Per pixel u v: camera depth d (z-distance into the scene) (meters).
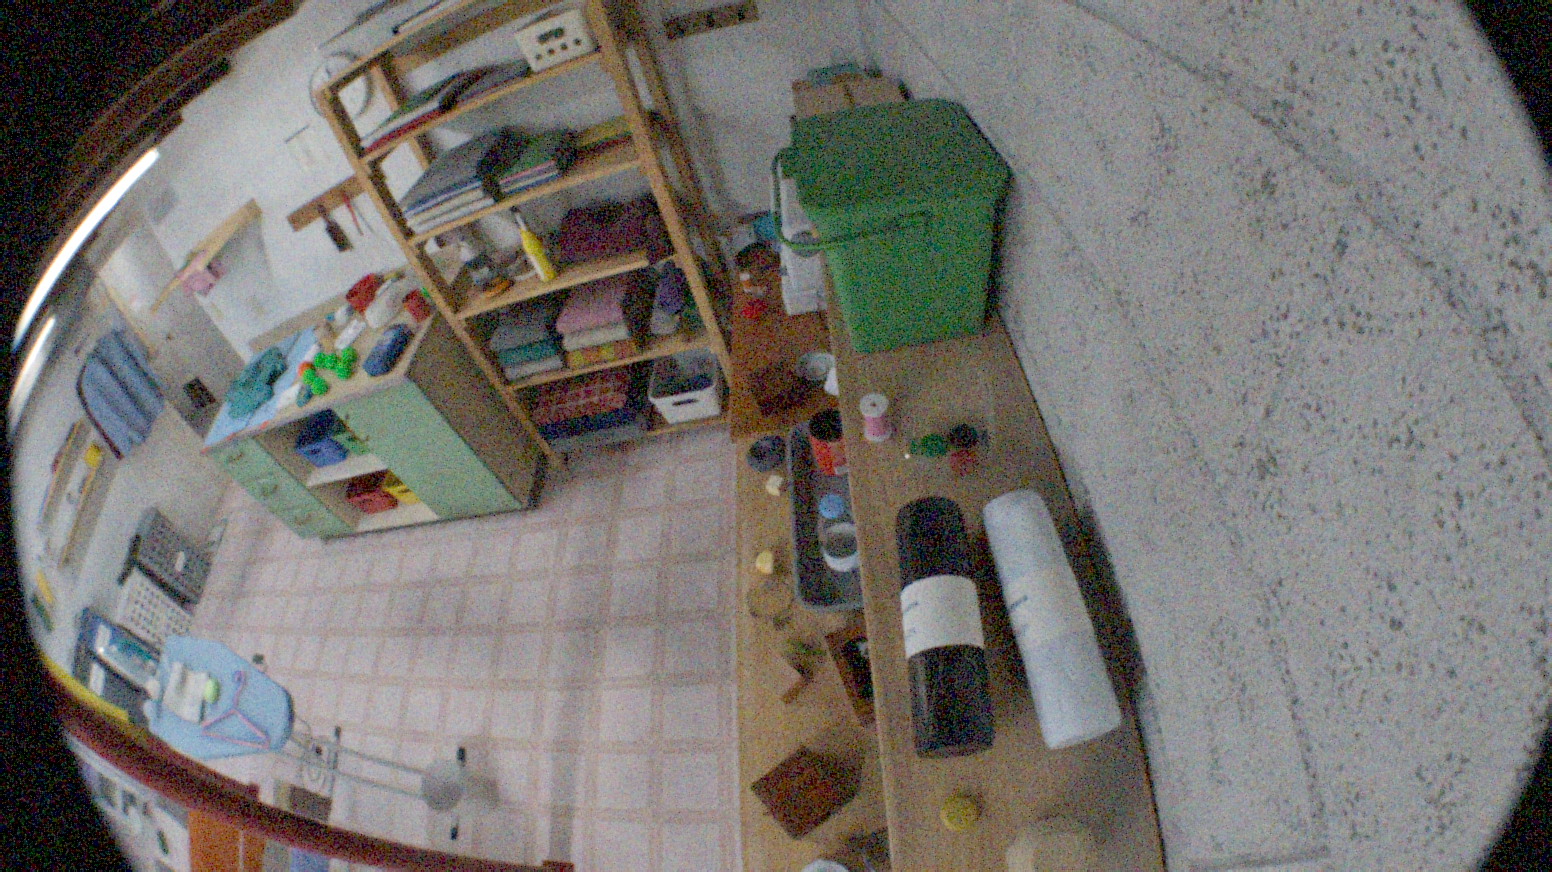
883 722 0.485
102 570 1.787
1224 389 0.274
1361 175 0.139
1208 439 0.299
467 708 1.869
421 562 2.323
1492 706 0.083
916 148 0.615
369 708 1.907
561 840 1.544
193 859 0.766
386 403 1.747
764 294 1.711
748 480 1.188
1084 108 0.358
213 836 0.902
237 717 0.960
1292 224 0.187
